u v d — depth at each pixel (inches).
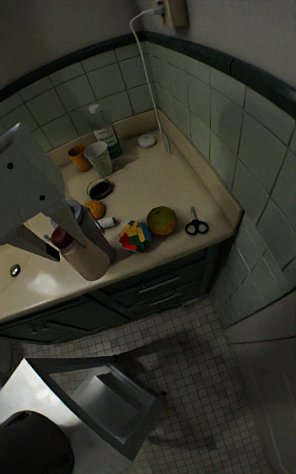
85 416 17.64
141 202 25.09
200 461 33.18
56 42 16.35
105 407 33.45
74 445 15.29
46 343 47.05
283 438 21.14
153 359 46.95
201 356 44.72
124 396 35.24
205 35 9.91
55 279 23.39
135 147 29.85
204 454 33.84
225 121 13.99
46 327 31.45
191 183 24.67
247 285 23.08
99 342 51.54
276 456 23.63
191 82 15.38
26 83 19.17
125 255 22.62
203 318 48.37
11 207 7.88
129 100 25.97
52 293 22.73
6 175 6.67
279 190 11.58
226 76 10.64
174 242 21.95
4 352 52.07
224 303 36.85
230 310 34.10
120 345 50.15
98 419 32.58
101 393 34.81
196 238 21.57
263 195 13.71
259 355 26.01
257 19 5.53
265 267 17.29
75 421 16.46
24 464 10.49
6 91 18.93
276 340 19.36
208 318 48.08
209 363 43.57
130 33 17.58
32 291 23.46
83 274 14.41
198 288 42.30
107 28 16.45
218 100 13.26
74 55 18.19
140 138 29.30
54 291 22.77
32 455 11.79
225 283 32.14
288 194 10.82
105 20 15.47
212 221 21.94
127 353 48.89
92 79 21.79
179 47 13.04
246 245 19.94
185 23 10.34
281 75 6.91
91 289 22.54
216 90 12.82
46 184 7.66
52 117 24.71
